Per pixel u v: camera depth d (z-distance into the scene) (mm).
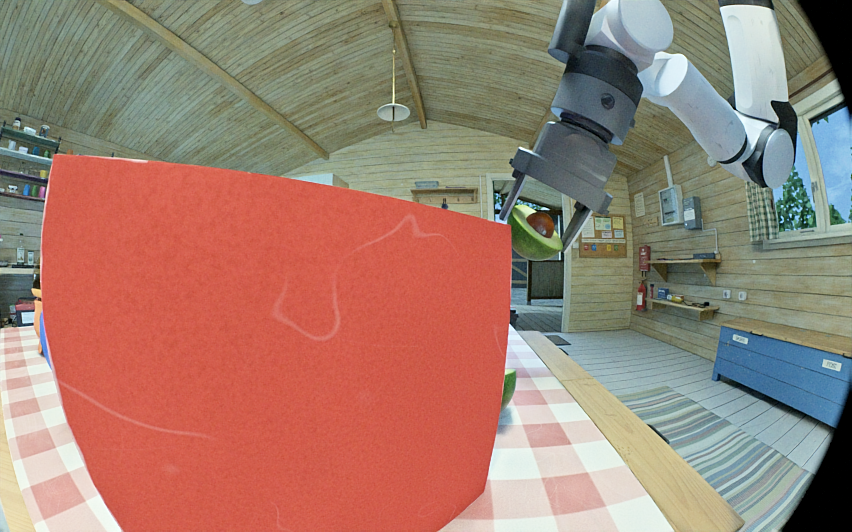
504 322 117
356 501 63
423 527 84
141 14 822
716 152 155
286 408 54
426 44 1953
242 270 50
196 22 1151
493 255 111
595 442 139
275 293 54
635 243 2638
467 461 102
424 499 84
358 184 3643
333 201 64
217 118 2244
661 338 1975
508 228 120
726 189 1082
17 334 149
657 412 902
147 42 1069
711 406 694
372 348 70
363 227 70
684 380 1095
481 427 108
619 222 2751
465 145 3308
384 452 71
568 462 127
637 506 66
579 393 691
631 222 2712
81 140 1376
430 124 3430
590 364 1829
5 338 118
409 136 3495
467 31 1649
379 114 1635
